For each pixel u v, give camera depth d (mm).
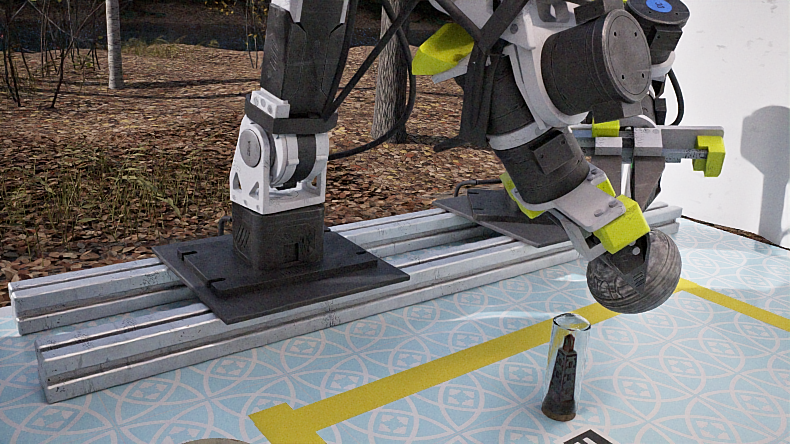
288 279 665
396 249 888
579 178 477
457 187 1068
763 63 1017
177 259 715
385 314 722
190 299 731
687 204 1133
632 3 610
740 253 973
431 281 764
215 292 634
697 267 909
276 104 615
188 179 4862
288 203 678
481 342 674
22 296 627
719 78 1061
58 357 529
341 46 635
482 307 752
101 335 569
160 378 580
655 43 599
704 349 686
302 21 591
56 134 5959
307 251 698
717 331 727
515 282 825
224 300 627
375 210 4363
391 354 641
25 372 578
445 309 742
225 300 627
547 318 734
